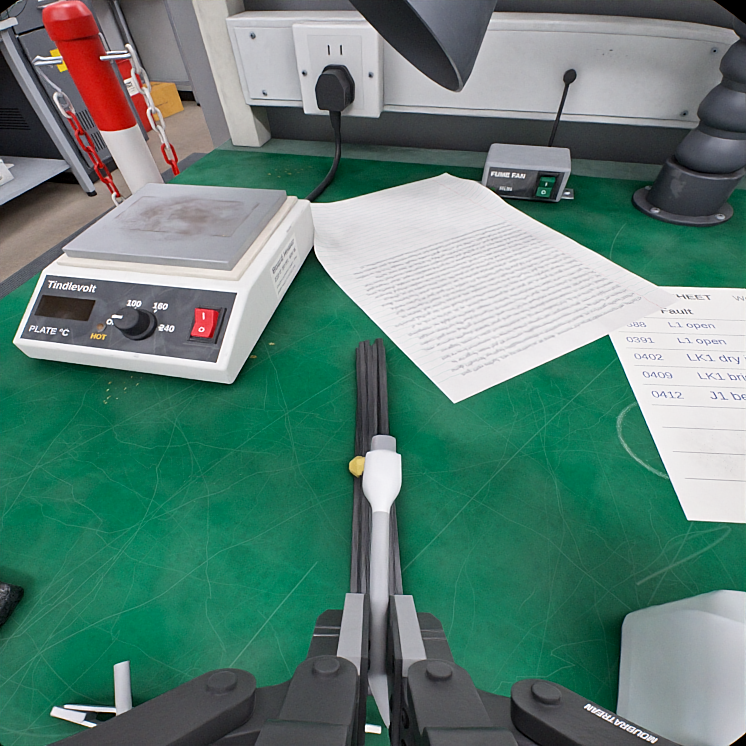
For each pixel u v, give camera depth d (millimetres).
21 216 2012
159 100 2877
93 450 244
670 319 304
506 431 244
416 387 269
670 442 235
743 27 284
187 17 508
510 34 390
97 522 214
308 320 316
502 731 60
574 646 172
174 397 269
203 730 66
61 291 280
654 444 235
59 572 198
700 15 390
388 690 105
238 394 269
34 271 1678
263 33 440
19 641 179
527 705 73
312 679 79
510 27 387
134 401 268
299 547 203
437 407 257
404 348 292
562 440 239
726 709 104
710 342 287
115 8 2703
